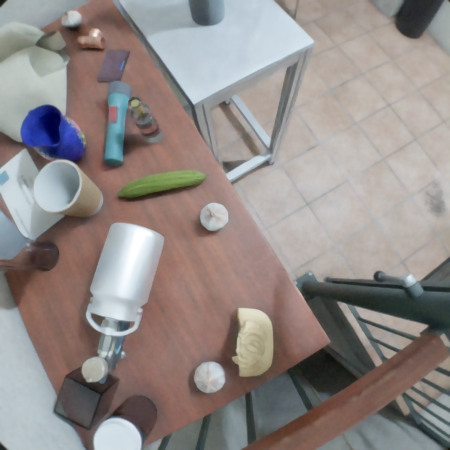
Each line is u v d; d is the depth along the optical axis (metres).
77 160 0.578
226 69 0.641
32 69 0.529
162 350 0.516
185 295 0.534
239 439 1.355
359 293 0.673
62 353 0.522
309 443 0.342
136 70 0.637
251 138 1.451
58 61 0.598
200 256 0.547
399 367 0.357
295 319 0.517
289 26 0.659
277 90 1.500
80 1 0.700
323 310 1.655
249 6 0.678
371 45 1.540
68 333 0.529
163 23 0.678
